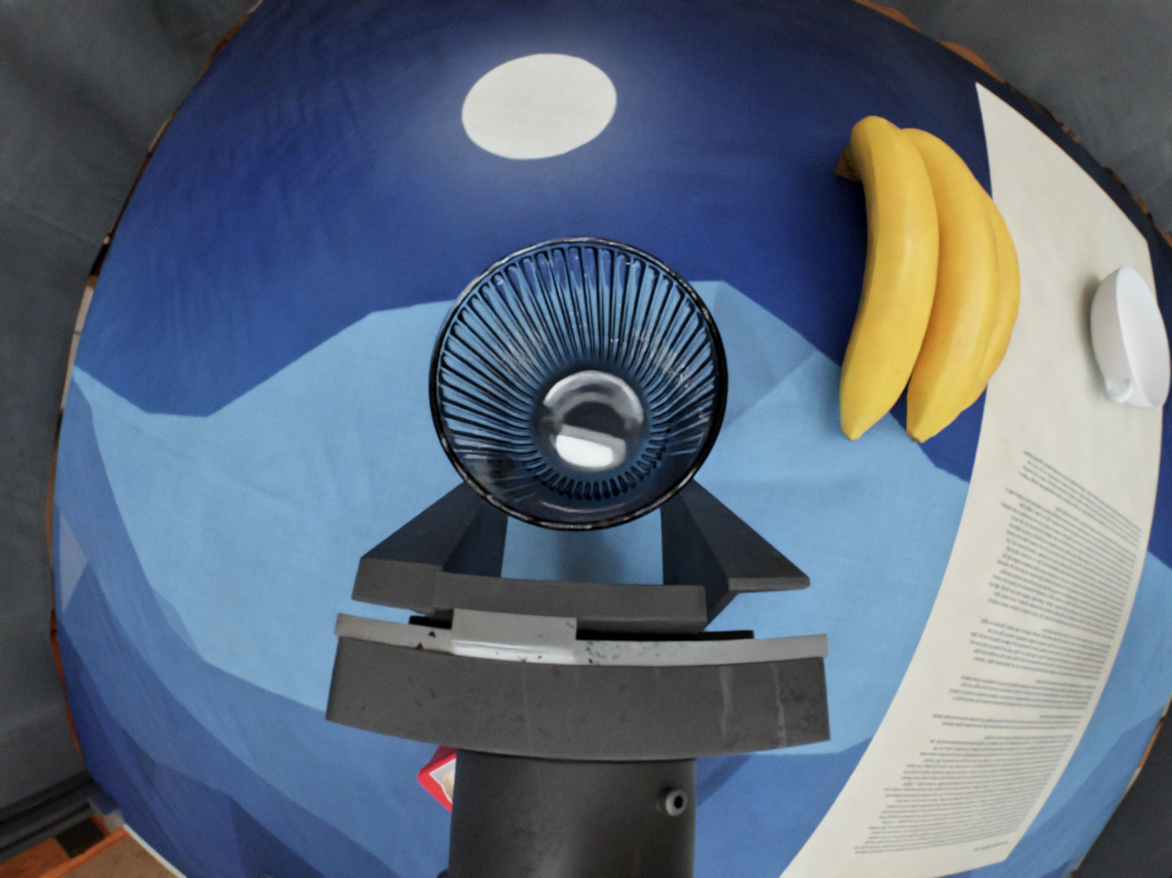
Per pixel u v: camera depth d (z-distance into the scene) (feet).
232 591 0.822
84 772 0.782
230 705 0.803
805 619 0.767
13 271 0.585
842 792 0.727
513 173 0.855
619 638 0.318
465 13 0.908
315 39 0.937
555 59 0.877
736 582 0.308
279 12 0.972
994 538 0.751
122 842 1.999
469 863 0.221
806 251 0.816
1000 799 0.678
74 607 0.849
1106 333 0.639
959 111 0.827
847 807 0.721
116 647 0.830
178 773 0.794
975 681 0.727
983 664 0.729
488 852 0.219
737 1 0.877
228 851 0.768
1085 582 0.717
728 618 0.775
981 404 0.775
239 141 0.916
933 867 0.672
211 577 0.827
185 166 0.927
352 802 0.774
